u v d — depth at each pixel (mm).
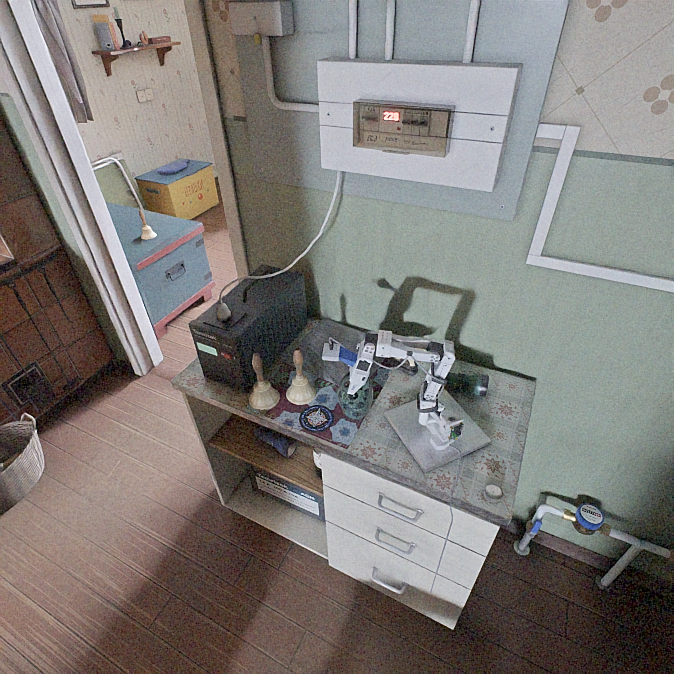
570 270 964
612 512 1350
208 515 1691
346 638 1360
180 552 1582
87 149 3281
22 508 1734
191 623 1403
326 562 1542
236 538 1617
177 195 3640
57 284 1951
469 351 1240
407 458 992
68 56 2915
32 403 1955
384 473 979
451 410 1082
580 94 787
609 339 1030
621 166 822
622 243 898
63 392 2125
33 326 1903
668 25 687
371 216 1130
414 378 1193
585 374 1113
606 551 1466
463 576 1076
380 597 1449
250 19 906
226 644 1356
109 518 1692
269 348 1194
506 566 1516
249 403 1131
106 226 1879
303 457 1352
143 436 2001
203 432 1370
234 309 1119
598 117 795
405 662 1308
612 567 1398
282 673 1295
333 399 1138
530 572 1498
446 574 1110
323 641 1355
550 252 975
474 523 922
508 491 921
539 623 1379
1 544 1622
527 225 964
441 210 1034
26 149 1640
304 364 1244
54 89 1547
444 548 987
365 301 1309
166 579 1511
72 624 1410
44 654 1347
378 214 1118
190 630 1388
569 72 776
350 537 1244
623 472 1240
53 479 1835
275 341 1213
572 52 759
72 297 2035
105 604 1454
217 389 1179
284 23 890
